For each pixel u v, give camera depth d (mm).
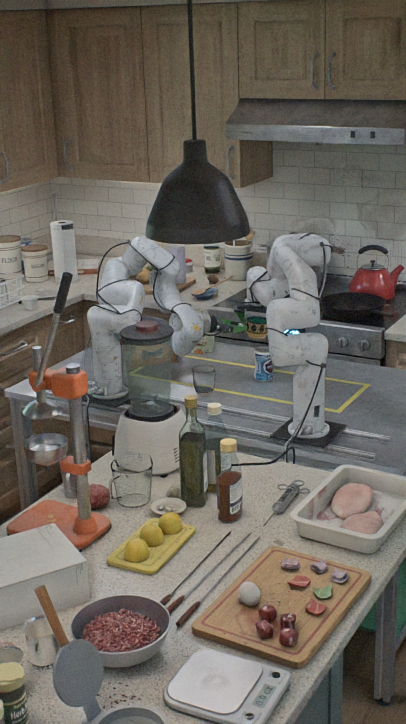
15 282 4609
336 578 2076
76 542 2260
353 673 3228
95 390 3288
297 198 4434
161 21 4138
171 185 2042
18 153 4367
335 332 3817
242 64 4018
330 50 3818
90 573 2176
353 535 2192
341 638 1923
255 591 1993
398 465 2796
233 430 3035
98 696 1781
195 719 1715
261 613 1947
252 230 4373
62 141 4606
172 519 2302
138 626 1885
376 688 3064
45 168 4545
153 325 2565
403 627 3090
